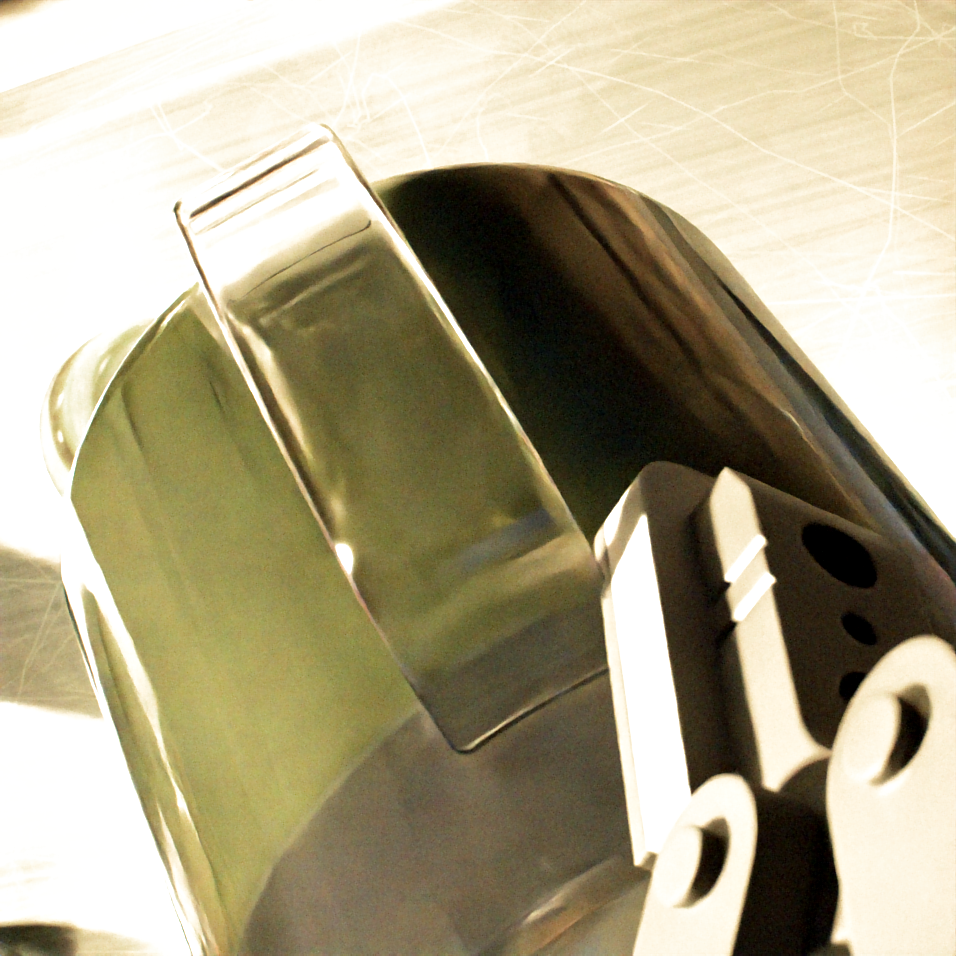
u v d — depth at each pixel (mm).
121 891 706
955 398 582
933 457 593
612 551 163
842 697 146
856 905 114
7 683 652
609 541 164
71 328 549
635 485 164
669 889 129
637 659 152
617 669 154
